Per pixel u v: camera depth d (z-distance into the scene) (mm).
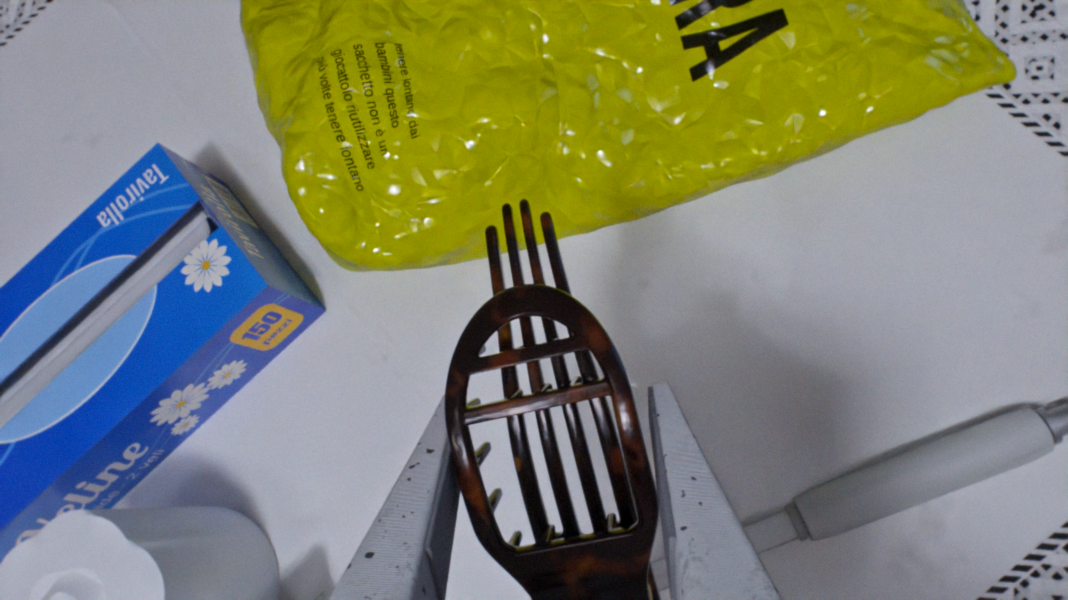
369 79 435
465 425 173
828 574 413
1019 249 426
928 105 413
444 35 448
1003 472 393
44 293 470
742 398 440
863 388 428
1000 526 401
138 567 377
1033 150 435
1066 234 422
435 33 451
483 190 441
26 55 604
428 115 436
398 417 481
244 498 492
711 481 157
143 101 571
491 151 434
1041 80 441
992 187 435
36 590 387
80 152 574
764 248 455
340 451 484
